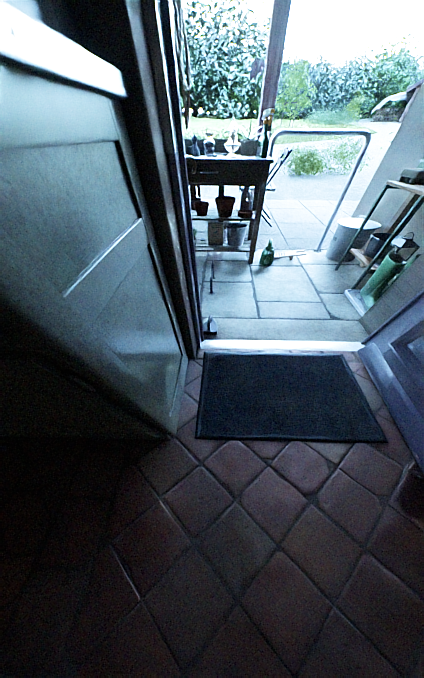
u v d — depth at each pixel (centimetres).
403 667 46.6
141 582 55.2
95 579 55.5
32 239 18.6
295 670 46.2
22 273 17.0
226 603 52.8
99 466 74.3
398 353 86.0
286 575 56.2
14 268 16.3
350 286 162.7
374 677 45.7
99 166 28.1
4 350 21.0
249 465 74.7
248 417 86.6
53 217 20.8
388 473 73.2
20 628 50.0
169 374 71.2
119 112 31.6
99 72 24.0
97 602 52.8
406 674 46.0
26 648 48.1
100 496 68.2
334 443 80.2
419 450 72.9
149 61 33.7
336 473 73.1
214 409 89.0
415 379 77.4
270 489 69.7
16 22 14.5
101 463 74.9
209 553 59.1
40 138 18.3
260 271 179.5
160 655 47.5
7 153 16.2
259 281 167.4
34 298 18.1
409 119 163.6
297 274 176.1
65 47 18.9
